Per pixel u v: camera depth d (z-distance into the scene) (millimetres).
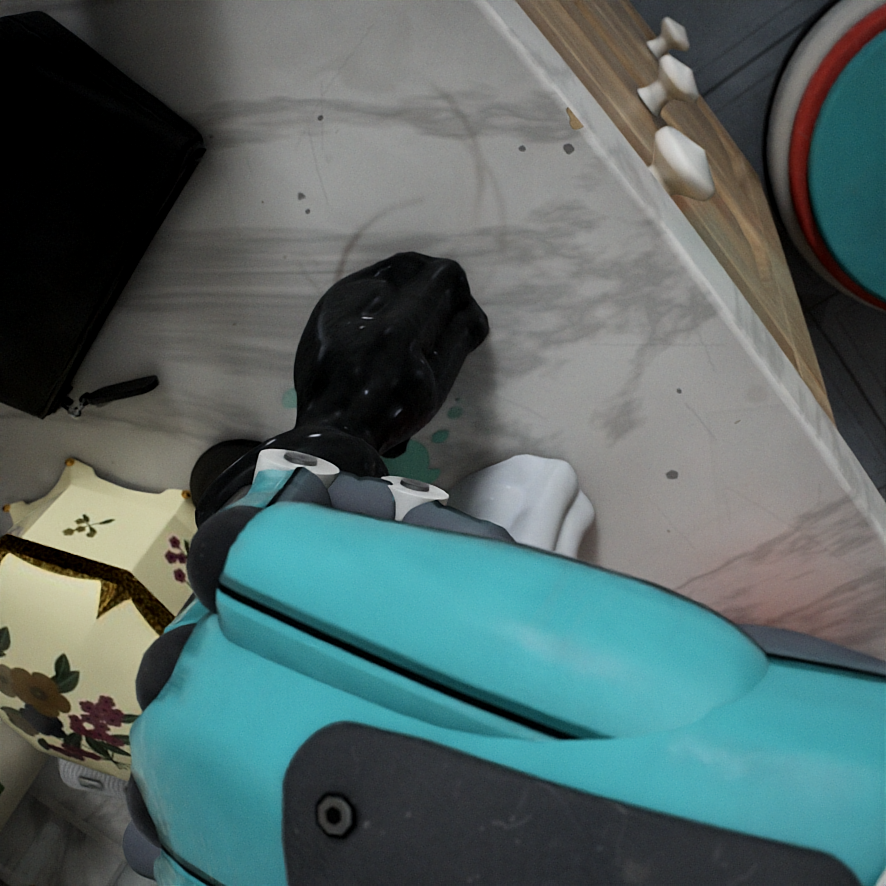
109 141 208
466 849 55
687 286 226
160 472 302
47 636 267
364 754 59
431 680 59
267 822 63
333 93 214
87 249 231
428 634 59
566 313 238
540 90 204
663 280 227
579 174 215
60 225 223
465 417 264
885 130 795
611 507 273
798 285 1056
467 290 233
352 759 60
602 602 59
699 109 784
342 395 192
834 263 910
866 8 782
